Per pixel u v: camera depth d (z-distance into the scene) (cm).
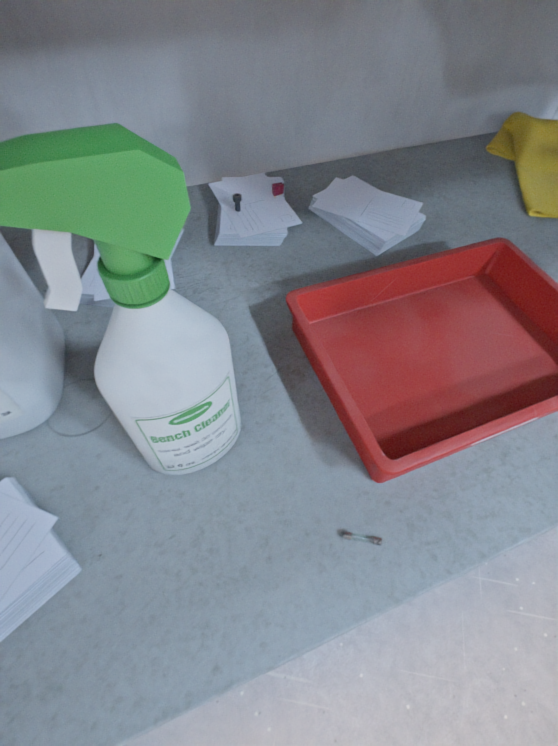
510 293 50.2
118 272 19.5
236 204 54.7
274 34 56.6
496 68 73.7
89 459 36.3
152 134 60.5
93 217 16.7
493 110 80.6
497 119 82.6
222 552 32.3
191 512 34.0
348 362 43.4
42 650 28.2
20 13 45.7
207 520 33.6
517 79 77.1
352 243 55.7
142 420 26.9
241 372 42.5
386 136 75.9
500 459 37.8
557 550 56.2
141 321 21.8
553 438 39.3
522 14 67.8
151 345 22.8
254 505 34.5
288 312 47.7
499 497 35.7
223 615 29.8
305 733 44.1
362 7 58.1
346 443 38.2
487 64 72.4
